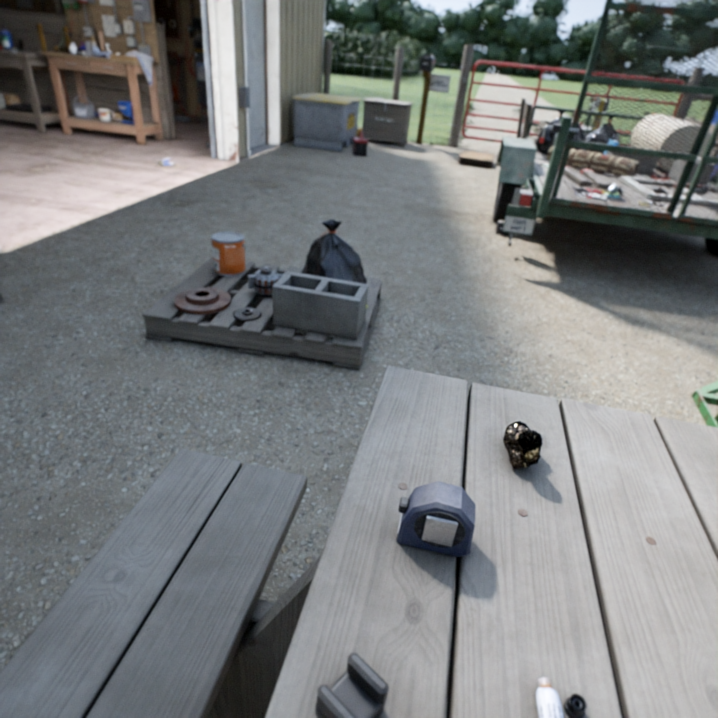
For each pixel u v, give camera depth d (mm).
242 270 2710
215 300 2348
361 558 528
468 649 456
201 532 906
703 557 567
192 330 2252
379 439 694
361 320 2253
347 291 2265
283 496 994
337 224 2427
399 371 848
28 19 6224
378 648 450
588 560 551
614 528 593
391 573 516
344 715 366
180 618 768
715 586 536
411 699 416
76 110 6254
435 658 446
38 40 6328
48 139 5982
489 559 541
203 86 7965
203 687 690
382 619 473
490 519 589
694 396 1817
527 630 476
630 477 671
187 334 2267
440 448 689
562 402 813
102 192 4265
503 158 3966
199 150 6204
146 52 6057
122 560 844
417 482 630
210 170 5321
